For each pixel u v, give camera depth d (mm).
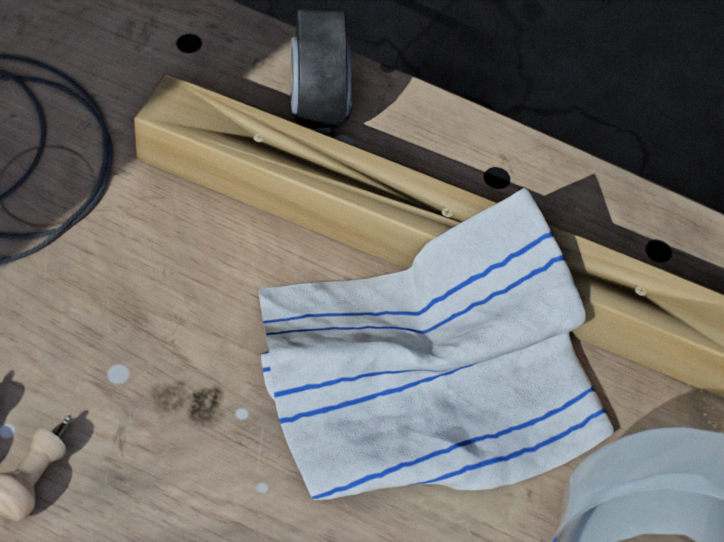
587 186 990
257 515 835
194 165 945
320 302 910
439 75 2207
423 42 2242
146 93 1001
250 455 856
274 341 871
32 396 864
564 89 2215
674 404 900
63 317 896
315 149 930
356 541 831
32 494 807
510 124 1014
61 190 950
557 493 859
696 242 972
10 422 853
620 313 882
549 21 2293
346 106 962
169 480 842
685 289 896
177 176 964
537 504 854
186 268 925
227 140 928
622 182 995
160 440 856
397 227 907
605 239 966
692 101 2228
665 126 2193
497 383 892
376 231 919
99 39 1026
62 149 968
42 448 824
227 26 1042
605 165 1002
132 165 966
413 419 867
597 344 915
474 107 1020
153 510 831
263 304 911
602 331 903
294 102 956
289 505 840
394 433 857
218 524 830
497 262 891
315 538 830
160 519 828
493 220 893
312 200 922
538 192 983
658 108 2212
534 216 884
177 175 962
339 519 838
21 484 802
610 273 897
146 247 931
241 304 913
